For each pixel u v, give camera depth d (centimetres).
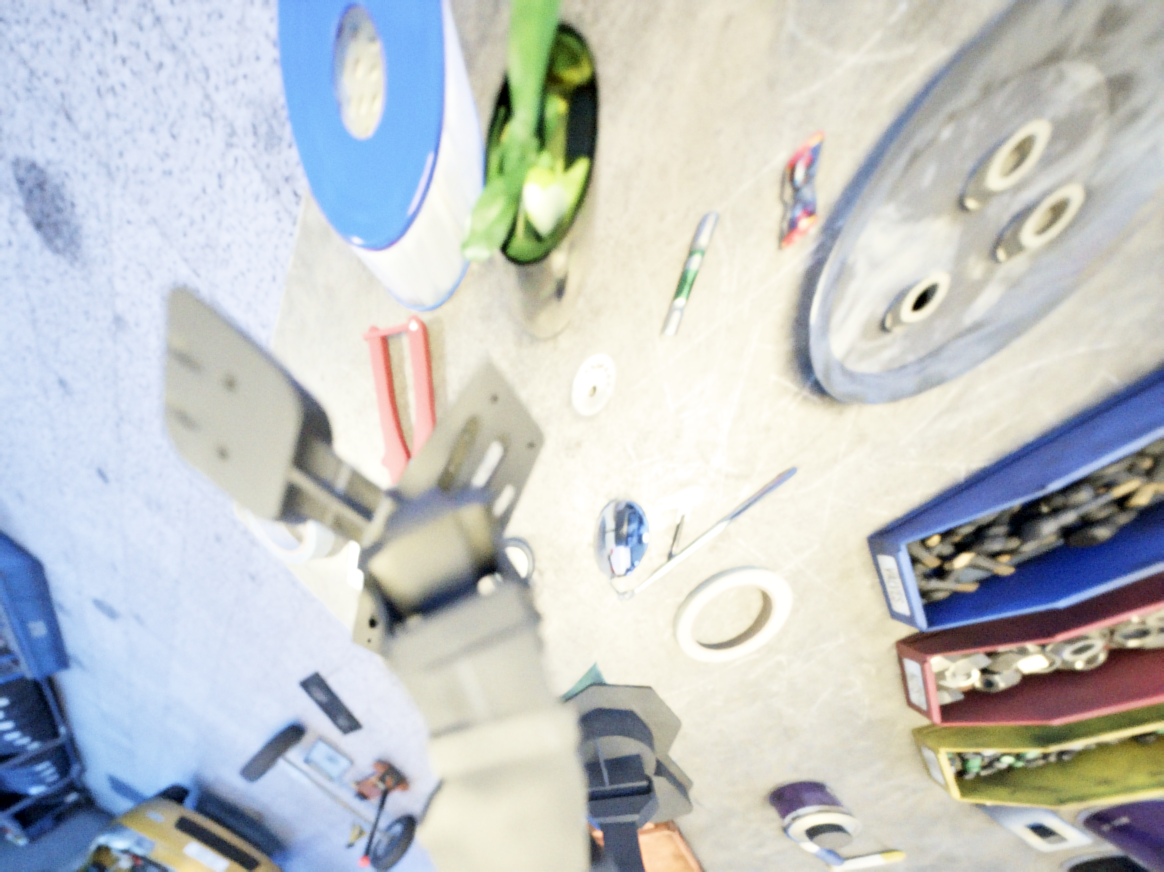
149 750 319.5
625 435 29.3
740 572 31.6
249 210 76.8
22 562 175.6
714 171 20.5
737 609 35.4
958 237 19.2
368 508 13.2
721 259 22.4
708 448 28.3
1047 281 18.7
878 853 50.8
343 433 35.5
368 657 157.1
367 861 130.9
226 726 242.7
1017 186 17.9
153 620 186.6
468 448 14.8
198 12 62.6
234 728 241.1
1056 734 29.9
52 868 491.9
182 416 10.5
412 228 20.2
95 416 119.5
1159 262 18.5
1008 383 22.3
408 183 18.7
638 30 18.6
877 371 22.9
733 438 27.5
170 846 256.2
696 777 51.8
